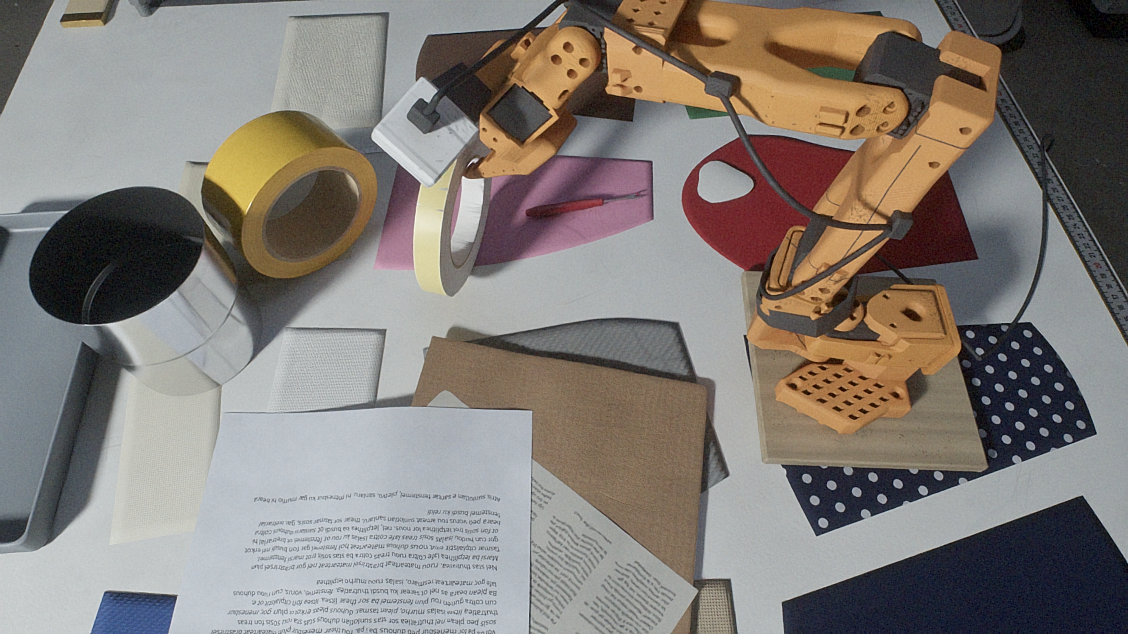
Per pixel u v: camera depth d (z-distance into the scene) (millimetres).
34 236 531
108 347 398
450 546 412
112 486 437
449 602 397
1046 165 592
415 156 306
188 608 400
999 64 273
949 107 258
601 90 626
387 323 501
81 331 382
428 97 307
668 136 601
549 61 315
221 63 637
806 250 371
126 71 629
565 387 470
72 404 449
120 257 460
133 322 380
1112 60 2031
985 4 1910
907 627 405
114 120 598
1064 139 1859
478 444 446
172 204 436
